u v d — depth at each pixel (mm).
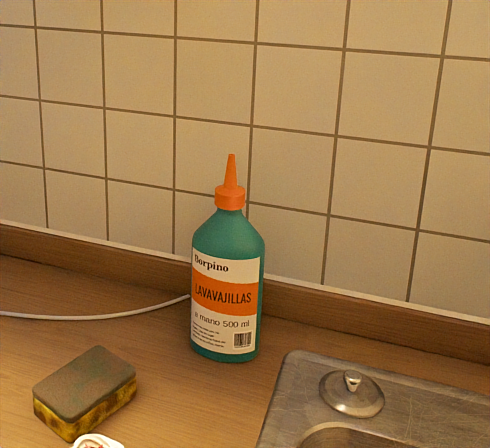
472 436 594
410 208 685
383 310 722
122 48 762
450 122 644
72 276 869
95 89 793
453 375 679
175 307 799
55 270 884
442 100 641
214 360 700
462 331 693
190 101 748
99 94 793
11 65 832
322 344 729
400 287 715
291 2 670
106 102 792
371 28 647
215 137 749
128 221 832
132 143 795
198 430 601
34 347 719
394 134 669
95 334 744
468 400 640
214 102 737
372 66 657
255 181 746
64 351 713
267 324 765
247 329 681
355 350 719
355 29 653
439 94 640
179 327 758
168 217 807
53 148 845
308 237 741
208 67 727
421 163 667
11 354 707
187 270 808
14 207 901
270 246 763
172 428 603
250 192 753
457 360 703
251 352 694
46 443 584
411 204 683
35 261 904
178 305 803
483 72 619
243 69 712
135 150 797
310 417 615
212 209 779
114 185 824
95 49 777
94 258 861
